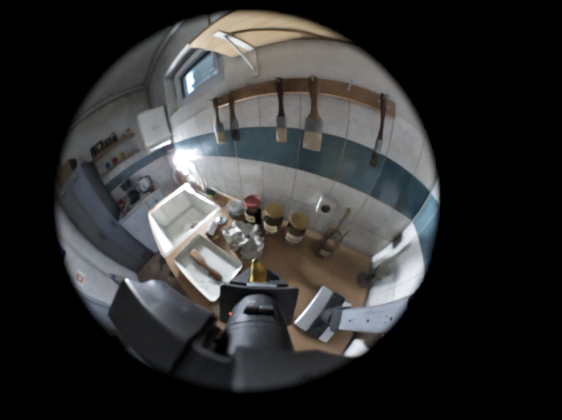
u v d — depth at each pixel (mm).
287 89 184
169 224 931
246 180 570
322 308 193
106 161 552
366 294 144
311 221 450
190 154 787
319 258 367
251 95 252
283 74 159
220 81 264
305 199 410
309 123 198
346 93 94
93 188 344
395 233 137
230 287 105
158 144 712
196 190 899
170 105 568
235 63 177
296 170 365
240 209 594
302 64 103
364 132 133
